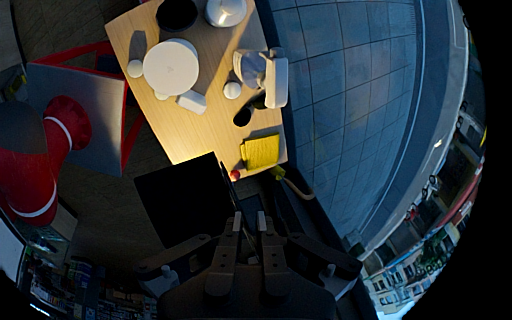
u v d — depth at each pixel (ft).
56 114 1.287
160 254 0.288
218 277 0.209
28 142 0.516
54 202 0.759
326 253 0.250
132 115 4.182
